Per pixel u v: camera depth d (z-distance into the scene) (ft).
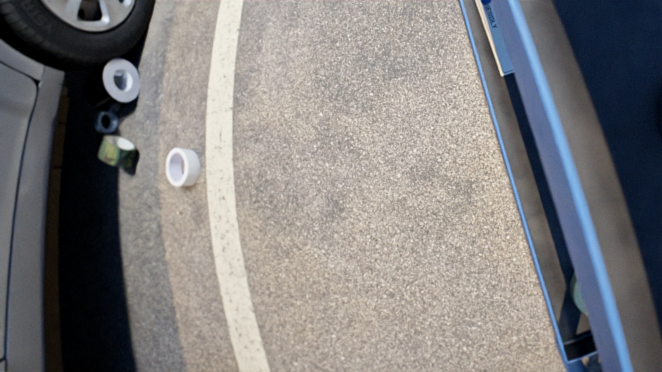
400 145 1.954
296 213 1.707
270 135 1.943
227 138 1.906
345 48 2.259
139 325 1.010
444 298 1.500
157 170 1.704
